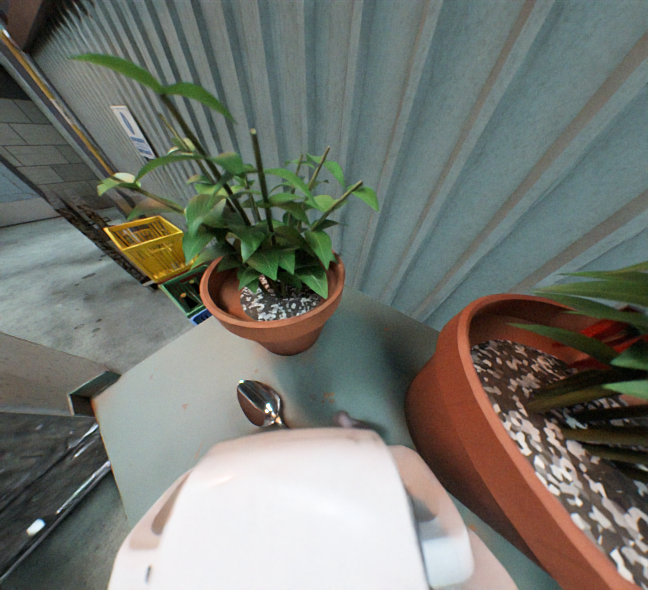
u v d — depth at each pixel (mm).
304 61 232
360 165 277
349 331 289
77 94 897
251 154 392
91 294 1366
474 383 90
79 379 676
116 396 207
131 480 159
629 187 154
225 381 224
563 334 89
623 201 159
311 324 154
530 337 153
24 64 945
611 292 77
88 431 578
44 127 2019
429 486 105
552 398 101
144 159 873
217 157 75
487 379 129
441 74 178
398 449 139
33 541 525
